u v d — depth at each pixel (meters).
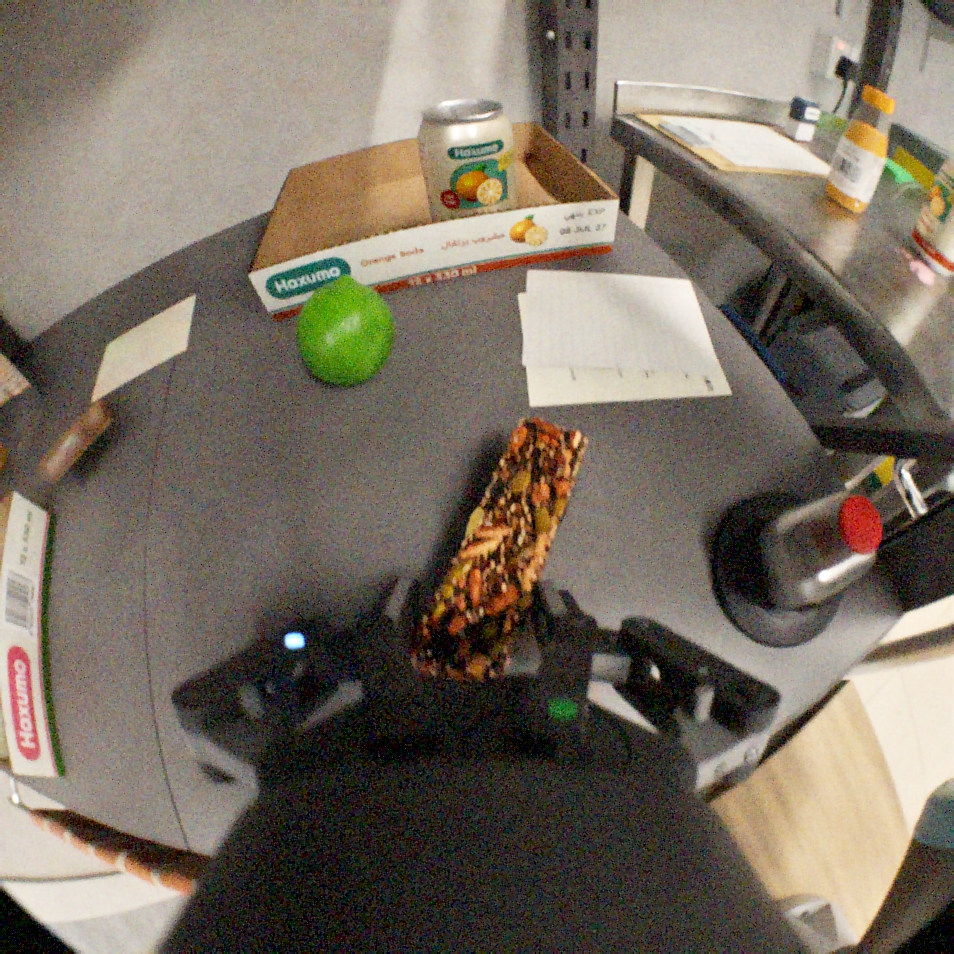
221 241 0.394
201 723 0.056
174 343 0.296
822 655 0.136
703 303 0.272
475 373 0.249
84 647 0.151
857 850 0.078
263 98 0.320
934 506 0.144
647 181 0.448
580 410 0.228
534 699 0.067
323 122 0.369
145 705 0.138
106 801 0.091
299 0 0.245
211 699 0.062
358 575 0.185
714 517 0.186
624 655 0.105
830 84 0.410
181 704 0.056
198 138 0.322
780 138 0.380
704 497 0.193
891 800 0.094
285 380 0.259
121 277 0.402
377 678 0.076
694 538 0.181
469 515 0.199
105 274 0.386
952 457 0.114
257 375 0.264
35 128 0.190
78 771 0.097
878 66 0.320
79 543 0.194
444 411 0.235
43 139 0.207
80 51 0.161
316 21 0.271
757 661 0.142
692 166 0.320
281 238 0.323
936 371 0.163
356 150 0.373
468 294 0.290
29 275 0.314
